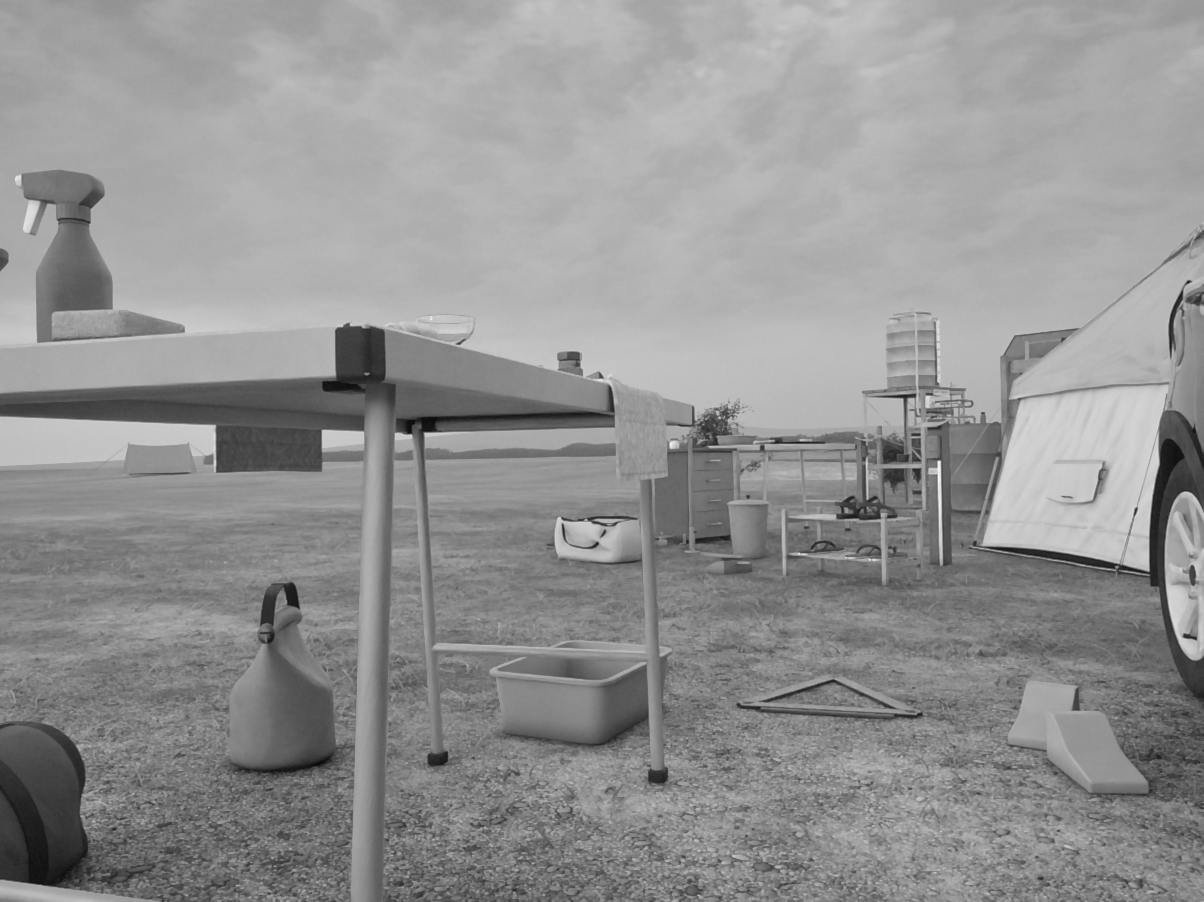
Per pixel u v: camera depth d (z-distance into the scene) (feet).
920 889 4.564
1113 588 14.290
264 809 5.792
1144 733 6.992
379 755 2.551
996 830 5.256
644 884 4.674
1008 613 12.269
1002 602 13.170
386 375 2.386
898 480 48.218
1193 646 8.058
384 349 2.372
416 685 8.936
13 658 10.588
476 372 2.913
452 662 9.929
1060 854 4.928
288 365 2.362
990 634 10.885
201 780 6.350
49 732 5.100
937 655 9.814
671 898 4.520
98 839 5.374
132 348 2.496
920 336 35.764
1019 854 4.938
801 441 24.734
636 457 4.625
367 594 2.576
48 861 4.669
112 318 2.746
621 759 6.622
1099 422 17.721
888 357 36.605
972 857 4.912
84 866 5.013
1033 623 11.525
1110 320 19.137
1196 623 8.272
